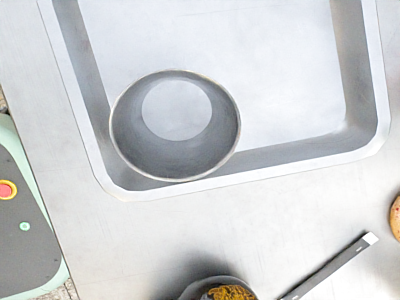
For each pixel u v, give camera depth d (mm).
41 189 344
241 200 353
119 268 364
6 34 313
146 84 251
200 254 364
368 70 303
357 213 359
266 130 337
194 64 322
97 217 352
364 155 315
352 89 326
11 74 320
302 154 325
